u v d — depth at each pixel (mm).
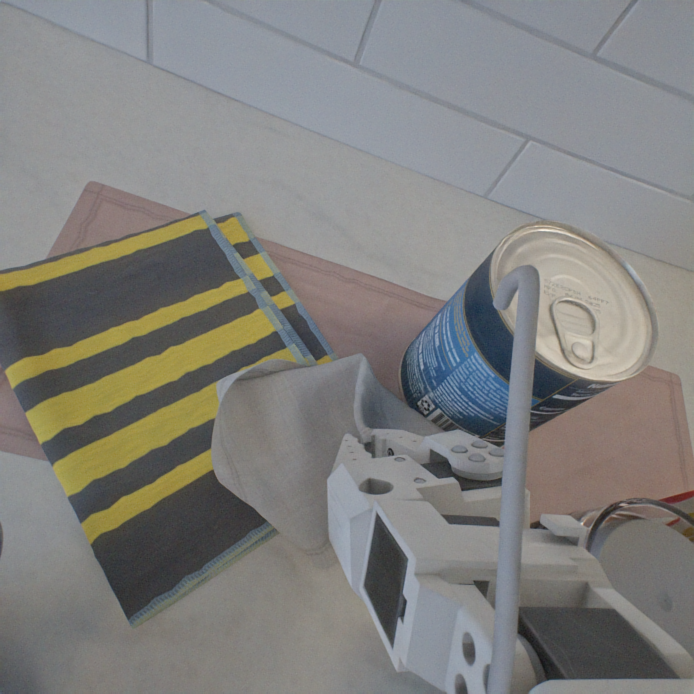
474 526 175
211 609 268
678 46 342
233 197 378
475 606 140
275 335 336
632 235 467
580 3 330
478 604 141
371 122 412
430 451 235
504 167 428
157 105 392
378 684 277
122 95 386
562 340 258
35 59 376
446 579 149
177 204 362
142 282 324
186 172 375
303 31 366
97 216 339
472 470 209
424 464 226
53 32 391
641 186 426
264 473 291
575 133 397
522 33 347
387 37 361
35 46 381
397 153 431
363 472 210
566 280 280
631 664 129
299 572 287
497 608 111
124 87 390
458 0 339
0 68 365
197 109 402
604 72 360
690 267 489
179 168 375
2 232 318
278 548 288
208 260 344
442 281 404
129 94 388
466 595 144
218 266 345
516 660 125
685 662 138
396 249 404
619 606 153
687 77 357
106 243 329
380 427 310
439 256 414
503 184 441
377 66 377
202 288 334
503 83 374
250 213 377
